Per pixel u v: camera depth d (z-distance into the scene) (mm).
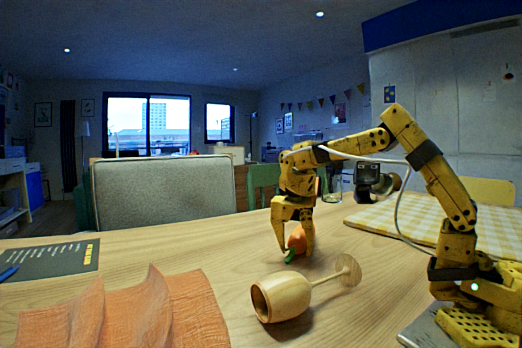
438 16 1307
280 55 3094
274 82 4562
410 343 138
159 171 565
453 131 1426
